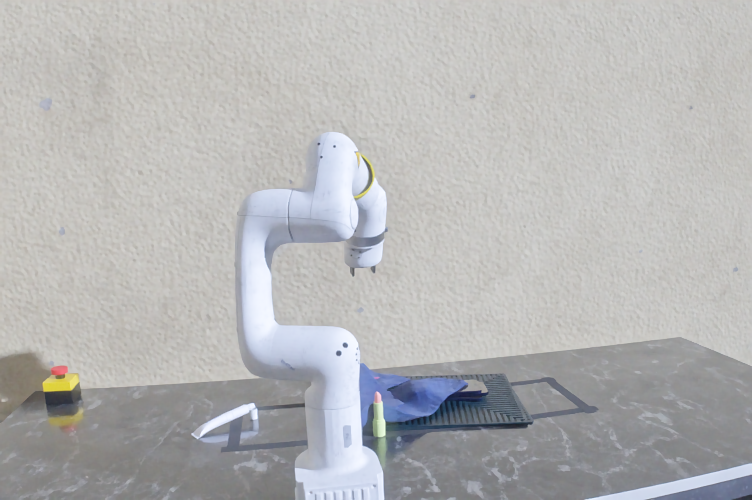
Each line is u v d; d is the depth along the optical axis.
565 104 1.624
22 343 1.463
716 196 1.747
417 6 1.519
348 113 1.529
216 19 1.440
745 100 1.723
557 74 1.608
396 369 1.546
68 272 1.462
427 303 1.634
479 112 1.586
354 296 1.597
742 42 1.696
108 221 1.463
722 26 1.677
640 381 1.370
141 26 1.410
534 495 0.902
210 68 1.455
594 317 1.728
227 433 1.172
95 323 1.491
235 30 1.452
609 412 1.204
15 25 1.353
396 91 1.542
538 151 1.629
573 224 1.676
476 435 1.134
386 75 1.531
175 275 1.510
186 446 1.112
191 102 1.459
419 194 1.589
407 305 1.625
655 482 0.909
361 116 1.535
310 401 0.850
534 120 1.615
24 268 1.440
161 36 1.423
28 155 1.405
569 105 1.626
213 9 1.435
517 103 1.600
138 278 1.495
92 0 1.379
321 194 0.828
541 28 1.583
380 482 0.851
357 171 0.887
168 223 1.490
